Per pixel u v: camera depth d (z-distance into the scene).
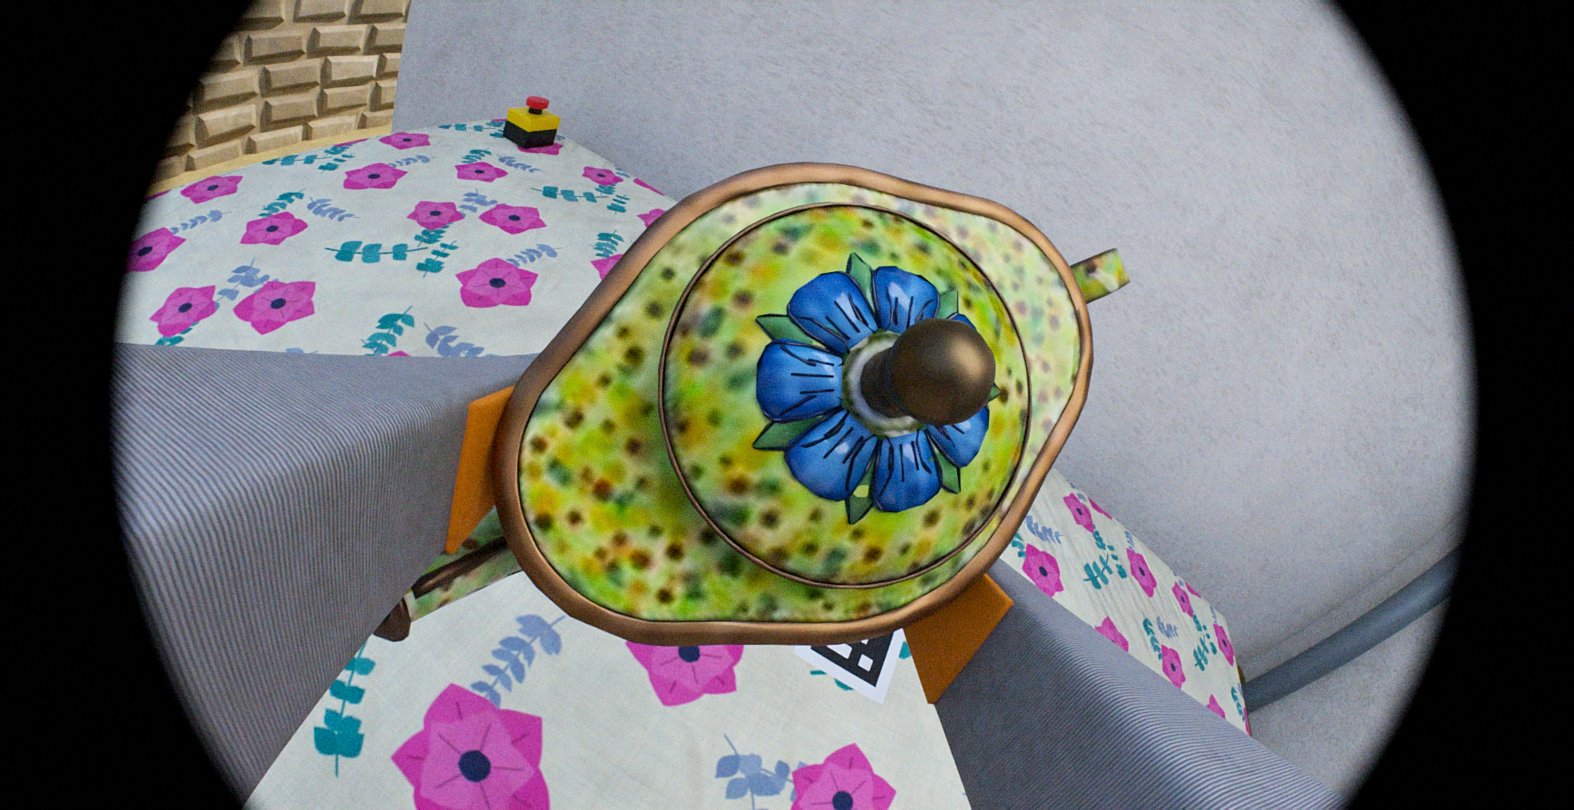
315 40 1.313
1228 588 0.804
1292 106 0.397
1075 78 0.534
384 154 0.493
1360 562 0.622
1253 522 0.718
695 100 0.760
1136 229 0.606
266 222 0.321
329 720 0.156
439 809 0.159
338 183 0.413
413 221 0.438
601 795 0.208
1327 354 0.529
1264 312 0.562
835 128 0.709
